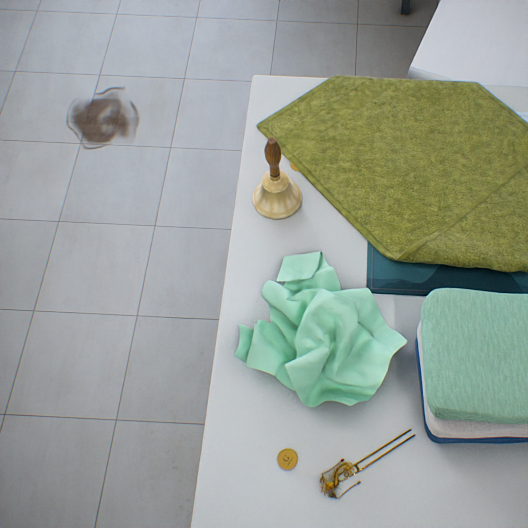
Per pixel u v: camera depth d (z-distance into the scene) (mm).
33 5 2531
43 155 2204
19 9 2520
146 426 1789
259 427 939
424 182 1130
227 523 879
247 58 2415
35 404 1814
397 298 1034
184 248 2045
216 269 2012
